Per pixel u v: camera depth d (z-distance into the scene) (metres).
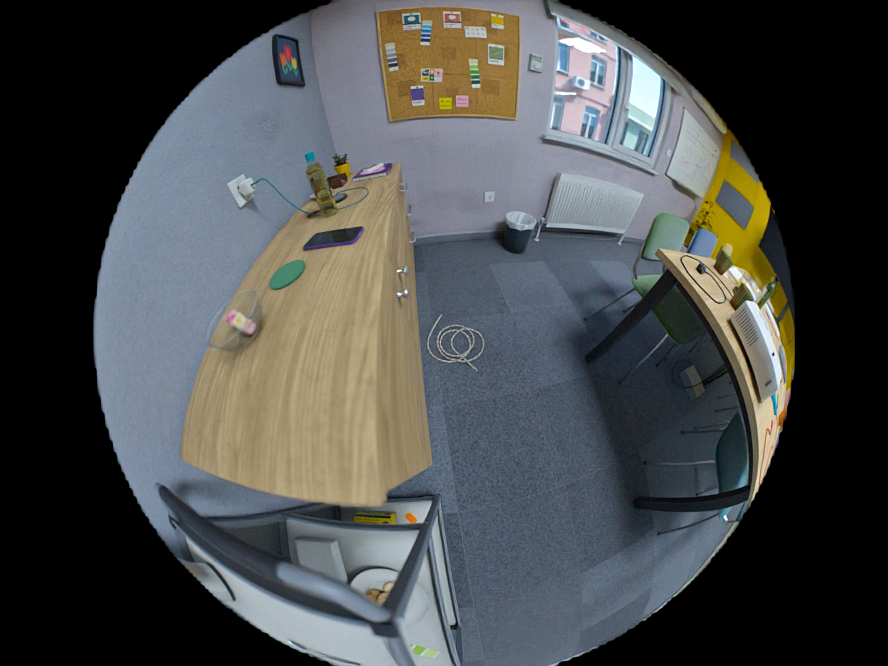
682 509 0.283
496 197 1.408
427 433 0.692
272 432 0.191
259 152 0.362
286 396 0.219
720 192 0.739
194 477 0.157
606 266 1.512
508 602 0.394
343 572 0.257
